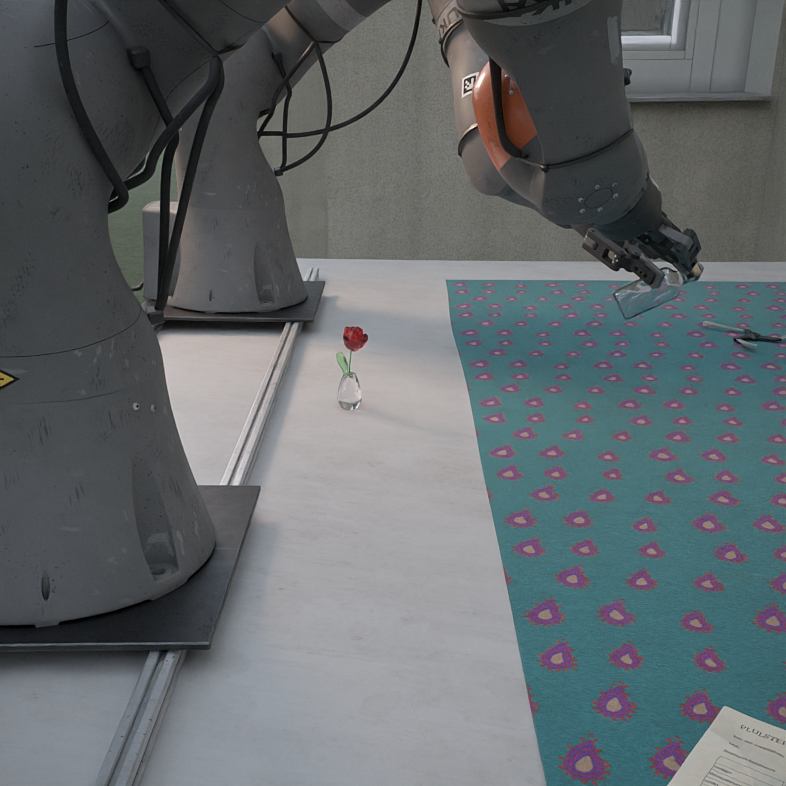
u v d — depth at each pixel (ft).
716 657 2.638
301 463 3.817
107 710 2.416
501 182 4.556
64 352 2.512
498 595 2.919
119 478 2.649
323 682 2.516
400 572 3.036
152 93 2.576
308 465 3.799
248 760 2.251
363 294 6.444
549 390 4.641
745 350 5.292
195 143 2.597
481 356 5.141
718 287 6.672
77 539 2.598
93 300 2.507
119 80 2.467
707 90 10.132
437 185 9.690
